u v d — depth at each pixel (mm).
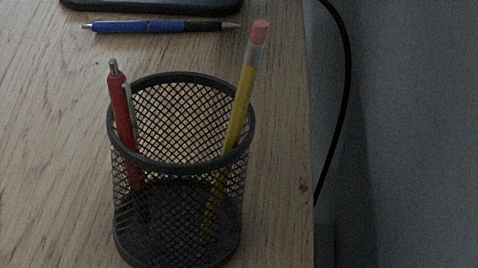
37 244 443
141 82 415
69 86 574
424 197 411
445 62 392
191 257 425
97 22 627
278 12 651
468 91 342
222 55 599
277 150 502
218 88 414
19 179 491
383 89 577
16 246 442
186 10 646
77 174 493
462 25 359
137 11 655
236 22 640
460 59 361
